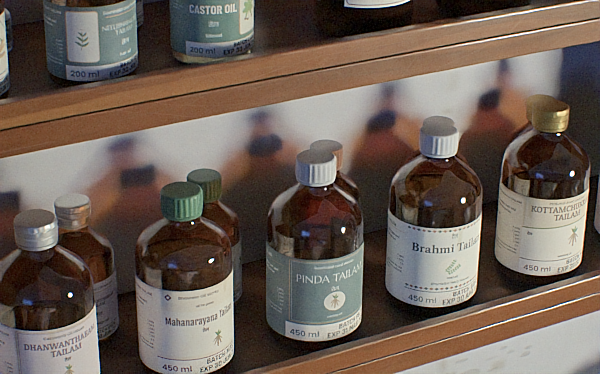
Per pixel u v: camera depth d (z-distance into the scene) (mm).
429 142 1185
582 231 1279
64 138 952
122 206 1229
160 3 1160
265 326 1215
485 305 1217
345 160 1329
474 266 1229
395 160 1358
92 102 952
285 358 1171
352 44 1038
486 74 1372
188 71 980
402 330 1179
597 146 1484
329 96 1292
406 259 1212
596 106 1461
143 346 1128
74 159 1188
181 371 1118
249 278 1288
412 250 1205
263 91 1016
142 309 1112
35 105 932
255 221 1305
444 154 1187
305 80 1030
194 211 1087
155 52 1059
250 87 1010
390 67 1063
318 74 1034
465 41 1089
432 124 1203
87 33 967
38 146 945
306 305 1157
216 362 1126
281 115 1274
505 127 1411
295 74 1025
